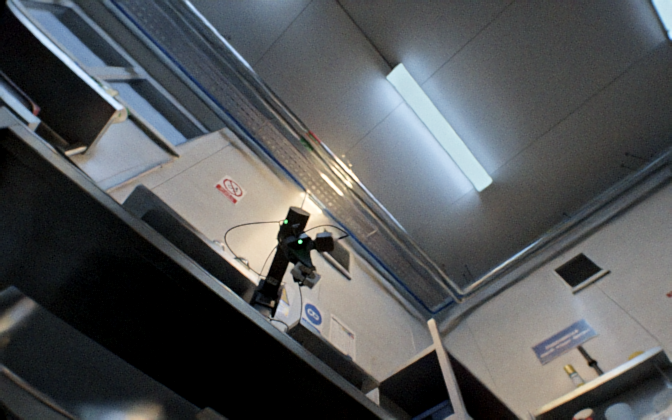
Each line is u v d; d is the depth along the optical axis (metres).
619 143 2.650
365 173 2.793
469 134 2.645
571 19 2.302
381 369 1.850
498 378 2.316
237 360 0.541
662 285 1.975
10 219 0.442
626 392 1.732
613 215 2.586
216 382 0.563
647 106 2.528
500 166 2.748
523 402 2.081
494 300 2.845
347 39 2.384
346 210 2.686
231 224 1.645
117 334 0.523
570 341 2.138
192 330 0.516
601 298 2.195
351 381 1.513
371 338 2.000
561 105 2.541
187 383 0.566
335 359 1.458
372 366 1.770
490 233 3.003
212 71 2.275
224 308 0.474
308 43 2.398
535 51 2.391
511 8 2.284
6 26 1.003
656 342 1.792
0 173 0.414
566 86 2.484
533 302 2.553
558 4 2.267
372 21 2.334
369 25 2.345
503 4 2.275
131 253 0.460
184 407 0.390
